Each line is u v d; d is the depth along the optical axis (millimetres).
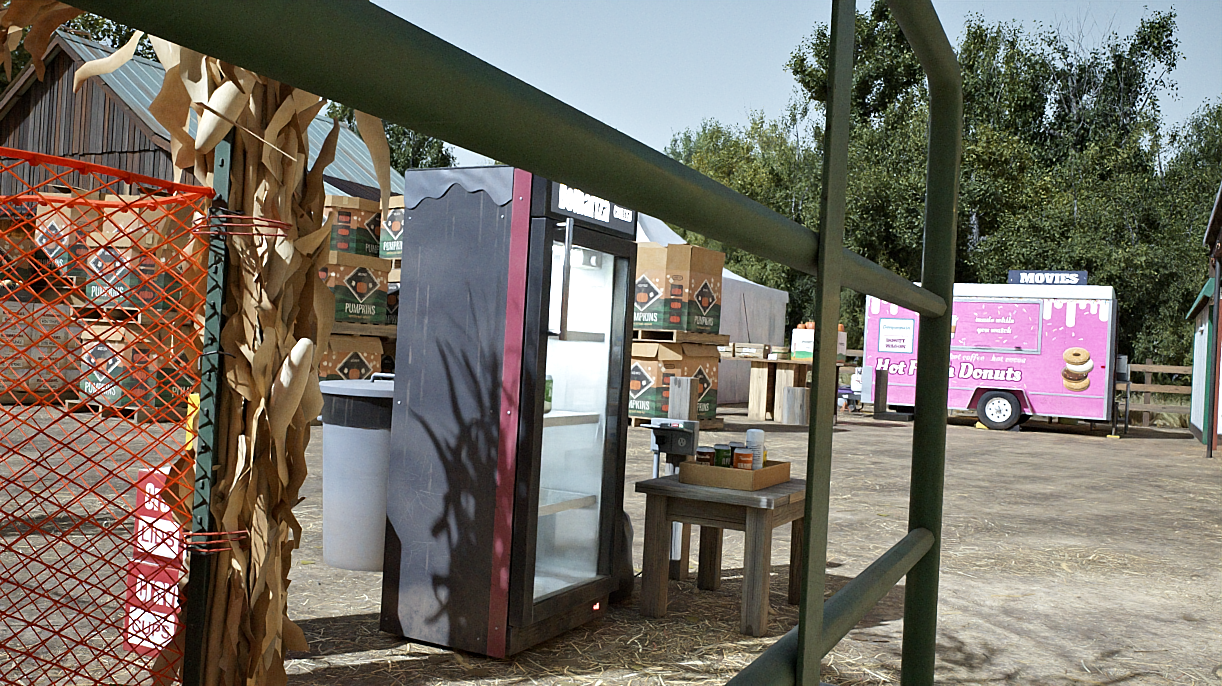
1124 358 16959
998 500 7035
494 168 2876
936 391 1001
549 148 281
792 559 3710
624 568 3549
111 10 165
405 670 2725
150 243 9265
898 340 16622
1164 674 3092
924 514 1000
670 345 11732
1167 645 3434
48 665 2616
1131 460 11247
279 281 1576
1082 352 15354
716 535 3851
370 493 3836
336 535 3874
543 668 2807
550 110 278
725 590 3867
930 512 1000
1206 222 26537
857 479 7861
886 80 44630
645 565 3431
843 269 604
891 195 28191
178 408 9506
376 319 10596
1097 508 6934
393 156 42044
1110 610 3903
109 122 15020
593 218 3048
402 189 19254
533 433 2794
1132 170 30766
